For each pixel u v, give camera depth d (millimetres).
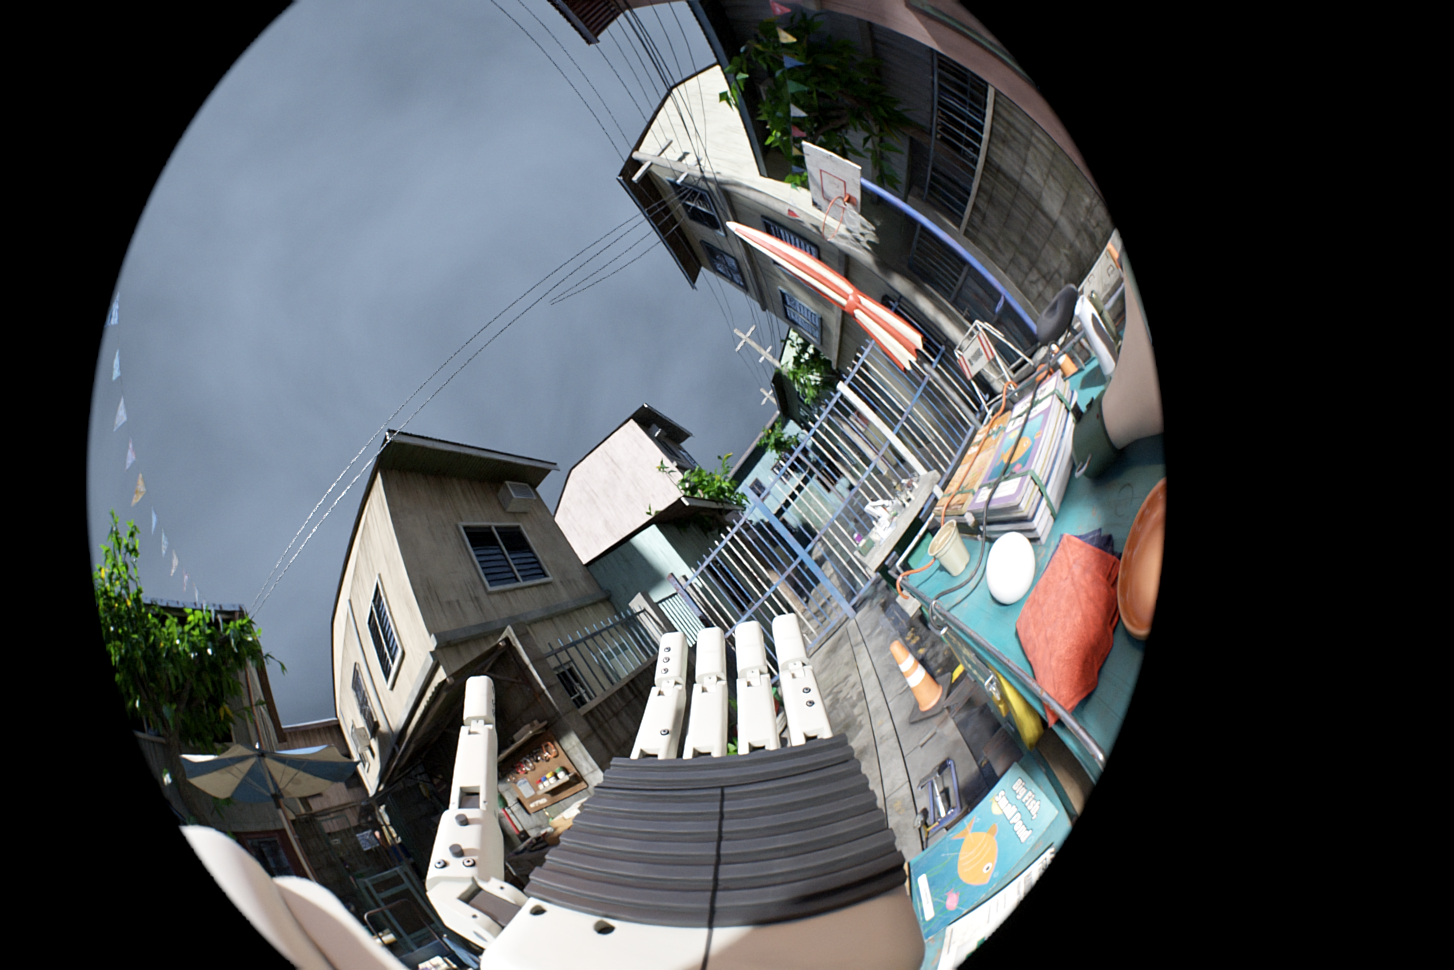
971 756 582
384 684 4258
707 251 7918
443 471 5476
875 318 829
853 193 2087
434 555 4237
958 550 481
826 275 918
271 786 703
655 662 3226
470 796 80
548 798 2093
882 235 3328
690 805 62
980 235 1401
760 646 145
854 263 3805
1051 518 216
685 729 2714
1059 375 199
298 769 1068
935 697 1089
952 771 622
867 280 3850
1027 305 1280
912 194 1895
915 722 1133
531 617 4592
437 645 3268
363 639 4830
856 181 1921
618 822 59
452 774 2875
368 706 4878
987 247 1409
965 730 728
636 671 2938
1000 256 1306
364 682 4940
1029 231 752
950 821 438
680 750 2467
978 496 413
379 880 1034
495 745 115
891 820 734
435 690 1777
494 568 4938
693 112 5065
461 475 5870
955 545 485
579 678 4426
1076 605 87
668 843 50
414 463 4915
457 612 3877
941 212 1734
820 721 92
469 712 125
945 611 354
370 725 4722
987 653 257
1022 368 1844
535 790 2166
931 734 956
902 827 641
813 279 960
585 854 50
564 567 6234
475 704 130
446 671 3173
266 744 2240
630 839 53
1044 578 156
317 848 1418
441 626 3551
